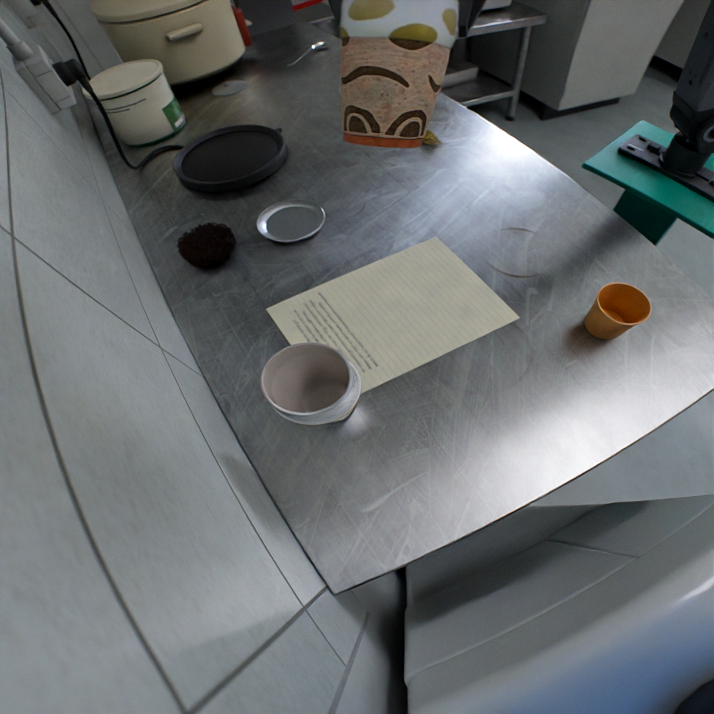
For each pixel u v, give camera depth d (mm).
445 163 626
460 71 1611
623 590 250
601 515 501
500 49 1688
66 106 475
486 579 478
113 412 237
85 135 634
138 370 317
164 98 658
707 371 452
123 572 151
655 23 1381
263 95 760
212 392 497
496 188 596
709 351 463
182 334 536
